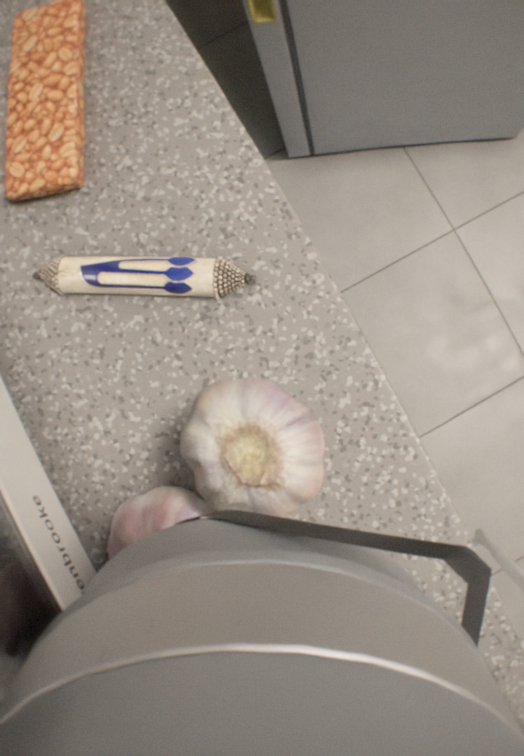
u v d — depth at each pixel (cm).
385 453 30.7
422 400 119.5
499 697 7.1
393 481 30.6
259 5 70.5
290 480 24.4
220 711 5.1
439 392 119.1
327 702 5.2
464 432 118.4
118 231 32.6
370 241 121.2
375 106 100.6
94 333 32.6
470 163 119.0
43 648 7.6
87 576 29.6
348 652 6.1
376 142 116.9
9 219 33.4
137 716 5.1
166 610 7.0
